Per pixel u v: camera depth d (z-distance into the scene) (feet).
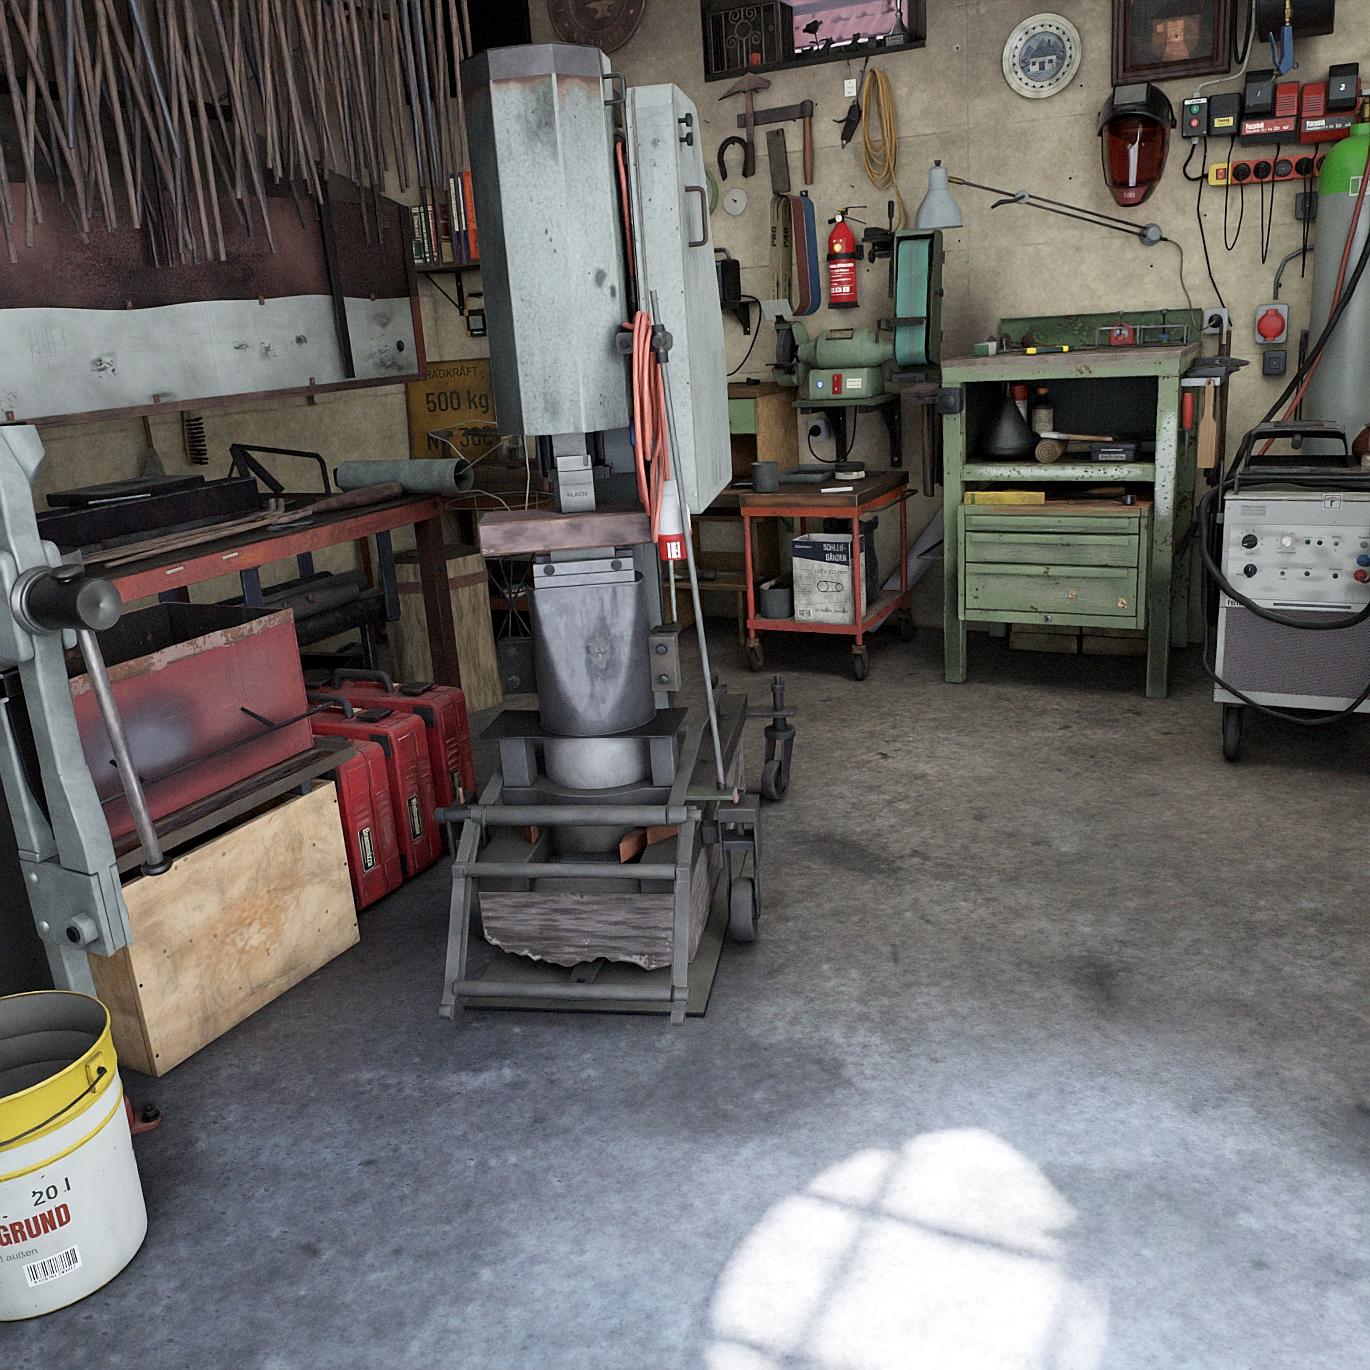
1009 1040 6.537
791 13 14.044
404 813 8.775
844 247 13.758
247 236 8.019
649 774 7.574
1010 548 11.838
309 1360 4.754
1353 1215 5.109
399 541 16.649
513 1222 5.446
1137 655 13.203
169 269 7.495
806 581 13.020
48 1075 5.629
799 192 14.141
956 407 11.730
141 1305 5.082
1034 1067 6.290
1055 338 13.239
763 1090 6.266
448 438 15.941
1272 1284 4.787
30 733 5.592
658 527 6.599
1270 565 9.376
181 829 6.720
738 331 14.976
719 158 14.419
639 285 6.729
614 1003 7.109
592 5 14.585
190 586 13.577
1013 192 13.088
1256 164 11.848
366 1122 6.219
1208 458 10.945
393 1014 7.209
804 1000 7.064
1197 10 11.779
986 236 13.345
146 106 6.633
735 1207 5.447
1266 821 8.953
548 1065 6.607
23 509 5.151
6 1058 5.548
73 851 5.552
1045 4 12.417
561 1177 5.719
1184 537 12.185
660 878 6.834
